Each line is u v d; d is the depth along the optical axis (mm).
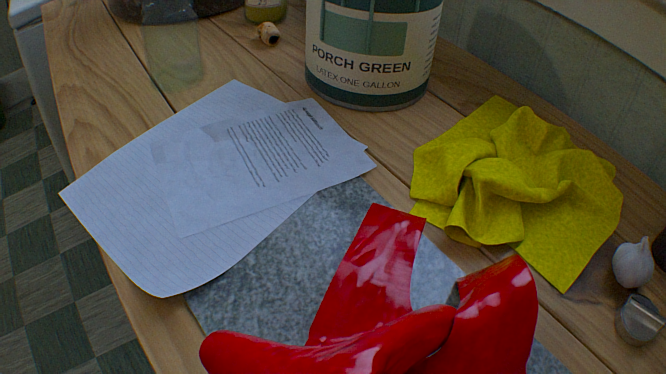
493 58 670
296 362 205
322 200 422
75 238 1385
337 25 468
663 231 372
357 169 453
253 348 227
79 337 1108
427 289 354
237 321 323
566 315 335
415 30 468
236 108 522
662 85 439
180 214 396
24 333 1070
